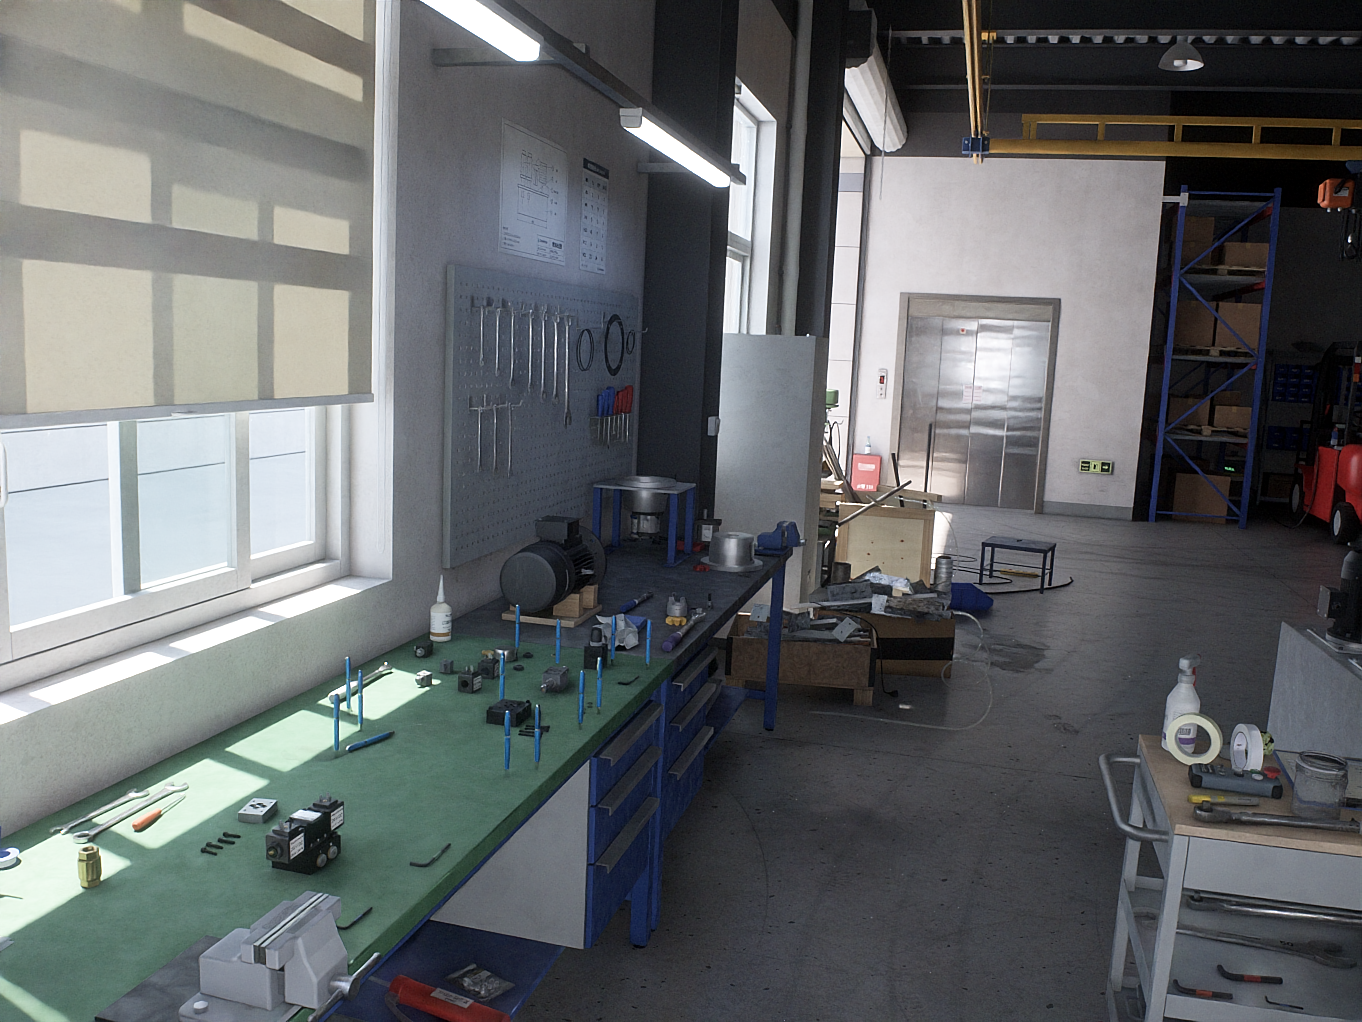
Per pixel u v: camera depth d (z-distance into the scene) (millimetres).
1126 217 12254
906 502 8010
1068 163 12335
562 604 3477
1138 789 2593
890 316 13066
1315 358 14875
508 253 3657
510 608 3525
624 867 2920
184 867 1776
